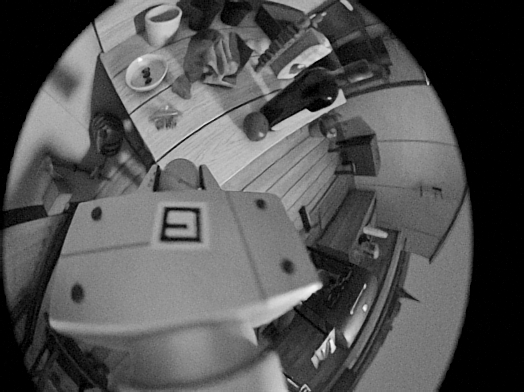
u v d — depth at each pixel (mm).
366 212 1468
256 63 296
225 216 69
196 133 289
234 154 335
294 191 1518
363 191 1777
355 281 1051
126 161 851
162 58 185
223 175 335
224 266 56
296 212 1581
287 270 60
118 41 118
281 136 377
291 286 59
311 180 1603
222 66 225
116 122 394
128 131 587
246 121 292
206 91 272
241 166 348
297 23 123
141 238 51
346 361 1070
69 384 669
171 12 118
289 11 208
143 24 122
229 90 292
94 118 287
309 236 1747
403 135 778
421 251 1112
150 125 243
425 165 653
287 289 58
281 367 1514
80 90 151
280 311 82
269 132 360
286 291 57
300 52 213
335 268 1710
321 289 1438
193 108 272
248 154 349
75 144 293
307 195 1612
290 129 385
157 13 104
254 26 253
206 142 303
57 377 542
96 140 330
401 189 1159
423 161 660
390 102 698
